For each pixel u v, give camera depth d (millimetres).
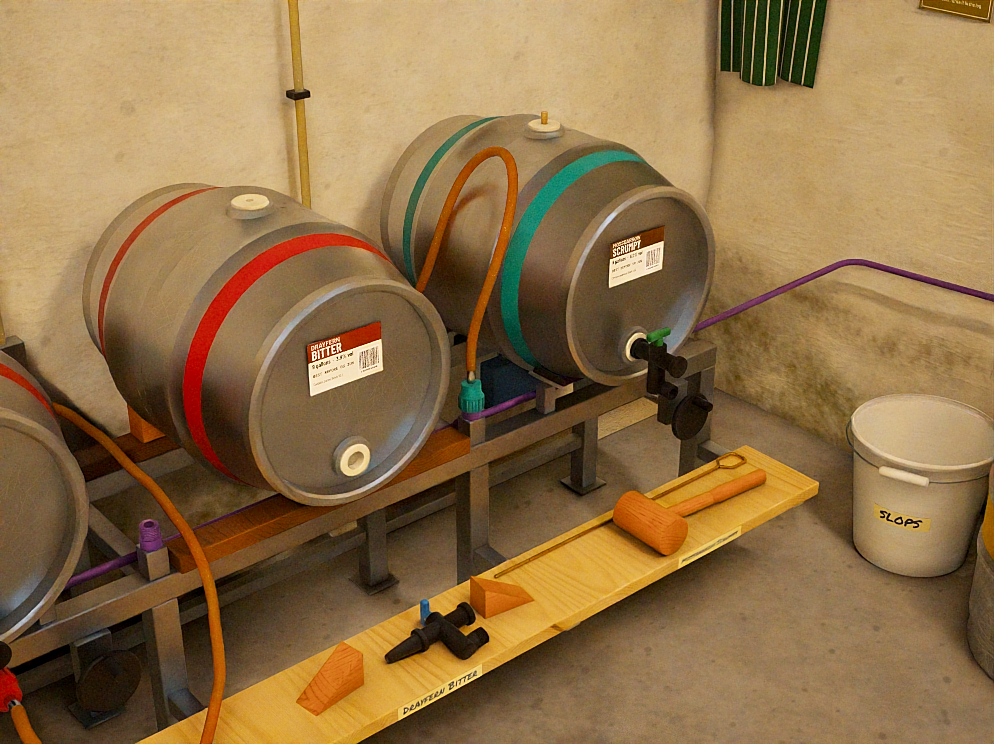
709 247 2336
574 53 2795
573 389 2885
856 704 2375
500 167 2283
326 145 2493
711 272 2360
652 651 2494
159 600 1951
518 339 2276
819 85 2873
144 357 1972
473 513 2309
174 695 2022
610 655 2484
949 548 2660
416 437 2060
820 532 2830
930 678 2437
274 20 2342
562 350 2234
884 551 2691
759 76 2866
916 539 2643
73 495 1712
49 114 2135
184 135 2302
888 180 2811
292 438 1931
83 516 1725
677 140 3082
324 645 2511
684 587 2663
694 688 2408
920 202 2766
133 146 2251
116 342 2037
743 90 3044
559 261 2171
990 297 2649
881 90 2769
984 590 2412
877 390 2993
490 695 2391
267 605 2614
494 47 2656
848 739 2299
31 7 2070
